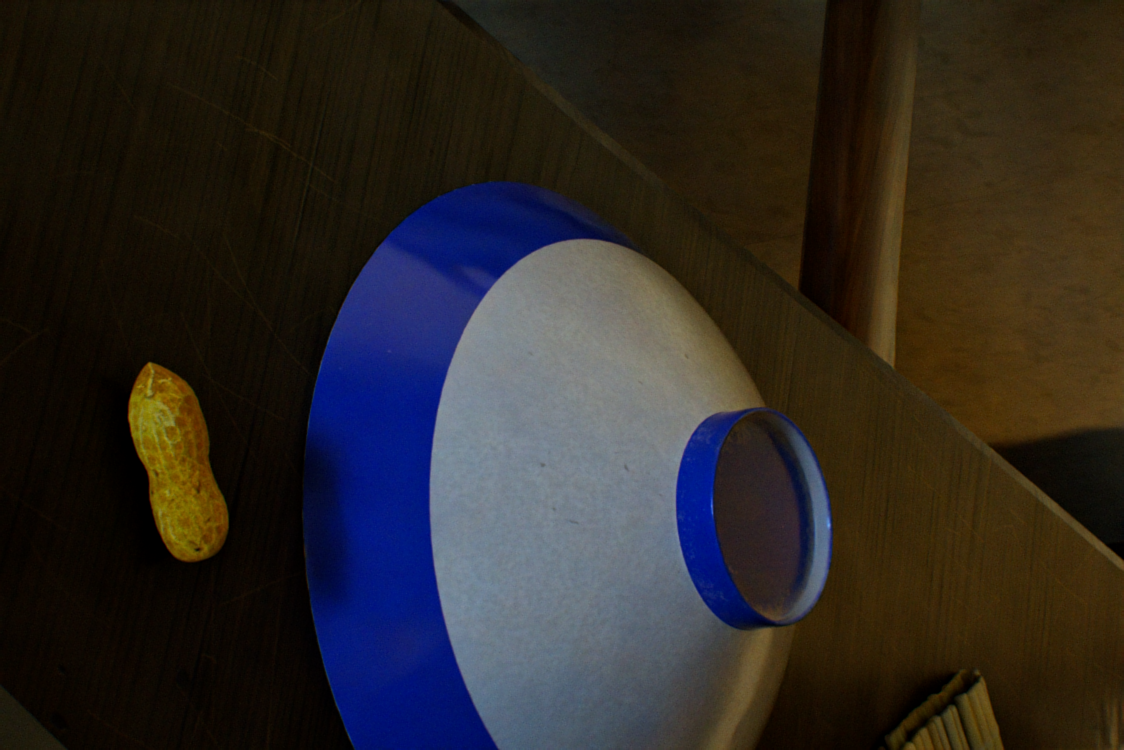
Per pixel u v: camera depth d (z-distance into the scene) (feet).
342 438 2.077
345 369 2.101
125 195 1.963
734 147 5.661
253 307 2.053
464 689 2.071
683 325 2.264
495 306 2.156
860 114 3.315
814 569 2.234
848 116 3.313
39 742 0.746
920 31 5.167
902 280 6.044
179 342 1.984
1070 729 3.020
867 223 3.292
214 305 2.019
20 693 1.816
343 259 2.145
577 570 2.089
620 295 2.231
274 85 2.110
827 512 2.244
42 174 1.901
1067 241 5.768
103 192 1.945
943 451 2.884
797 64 5.340
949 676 2.822
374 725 2.066
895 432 2.809
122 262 1.950
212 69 2.056
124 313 1.944
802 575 2.224
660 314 2.249
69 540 1.870
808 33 5.237
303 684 2.036
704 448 2.136
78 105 1.939
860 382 2.767
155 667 1.917
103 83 1.962
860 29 3.341
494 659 2.072
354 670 2.057
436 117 2.268
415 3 2.268
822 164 3.315
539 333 2.152
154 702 1.912
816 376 2.699
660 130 5.650
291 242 2.099
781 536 2.207
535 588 2.078
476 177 2.300
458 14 2.320
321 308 2.115
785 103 5.475
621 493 2.112
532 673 2.083
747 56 5.346
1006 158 5.516
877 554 2.742
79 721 1.854
